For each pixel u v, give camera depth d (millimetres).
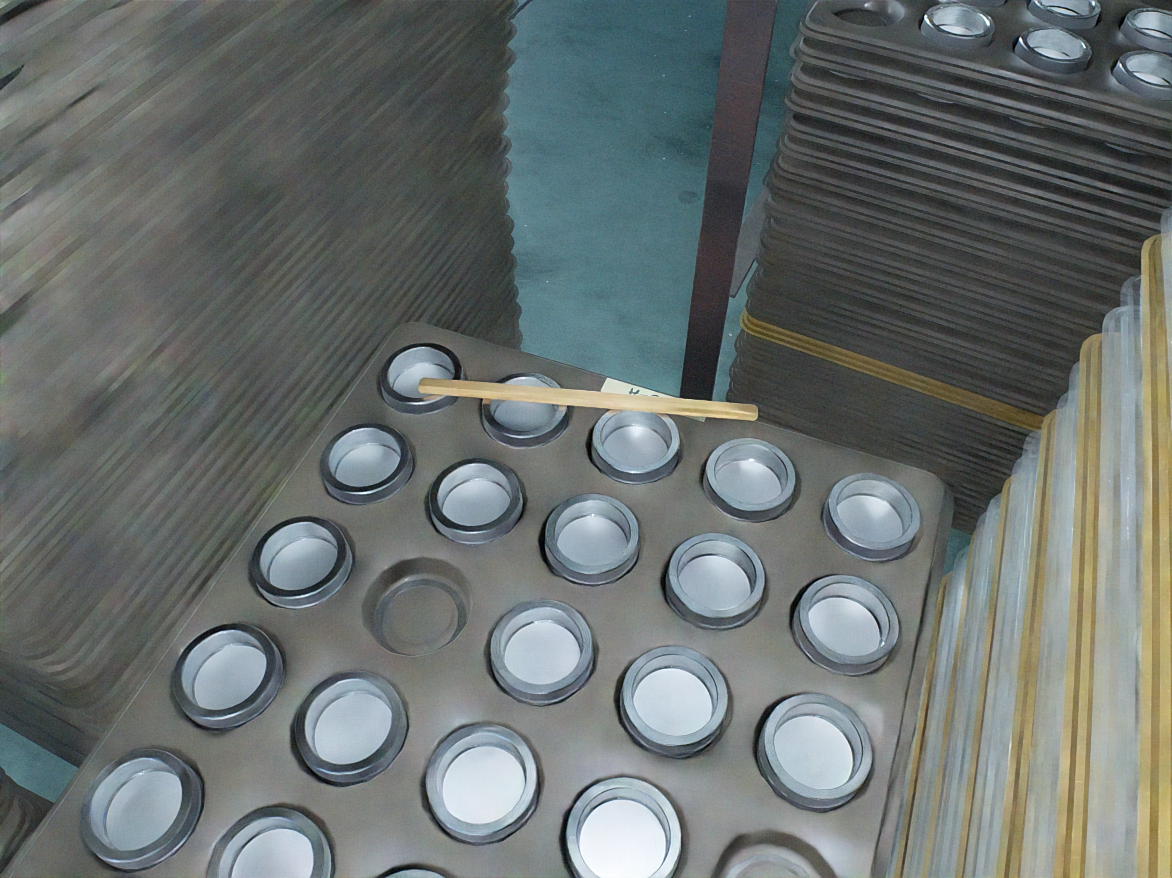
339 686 350
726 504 398
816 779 336
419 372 458
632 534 388
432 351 454
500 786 335
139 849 310
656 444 431
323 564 392
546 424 423
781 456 412
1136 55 503
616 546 397
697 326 744
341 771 327
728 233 660
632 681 348
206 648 361
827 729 348
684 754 339
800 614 365
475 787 335
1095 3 537
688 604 368
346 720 350
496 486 416
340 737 346
